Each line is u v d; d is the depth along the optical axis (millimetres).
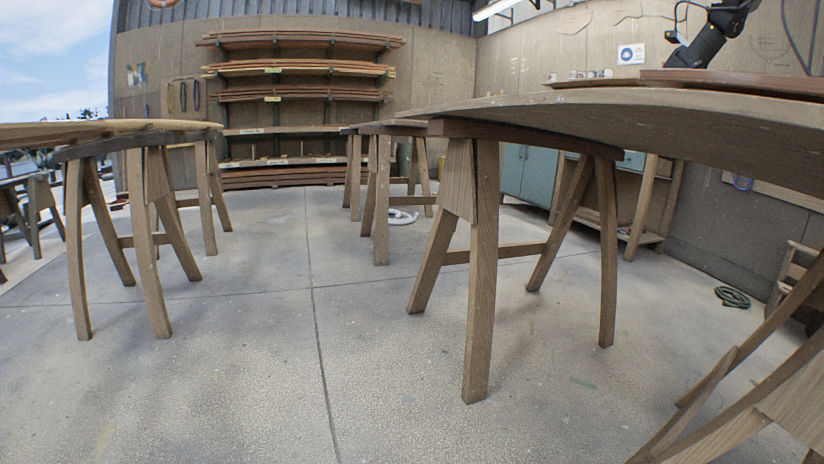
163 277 1249
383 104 4067
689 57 417
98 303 943
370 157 1603
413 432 649
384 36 3299
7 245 1332
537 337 1020
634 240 1708
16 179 968
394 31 3693
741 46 987
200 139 1462
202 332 917
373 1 3621
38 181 1166
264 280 1326
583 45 2374
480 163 693
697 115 168
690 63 418
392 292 1305
